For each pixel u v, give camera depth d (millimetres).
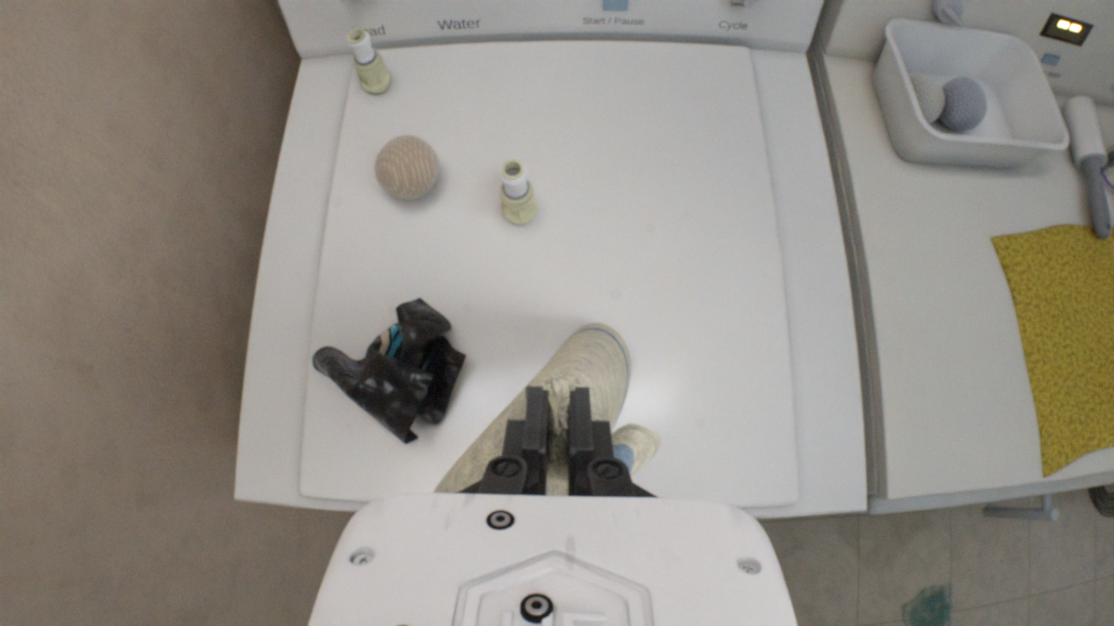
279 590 956
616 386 381
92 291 543
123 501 580
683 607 103
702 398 561
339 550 119
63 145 482
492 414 568
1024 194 620
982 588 1293
